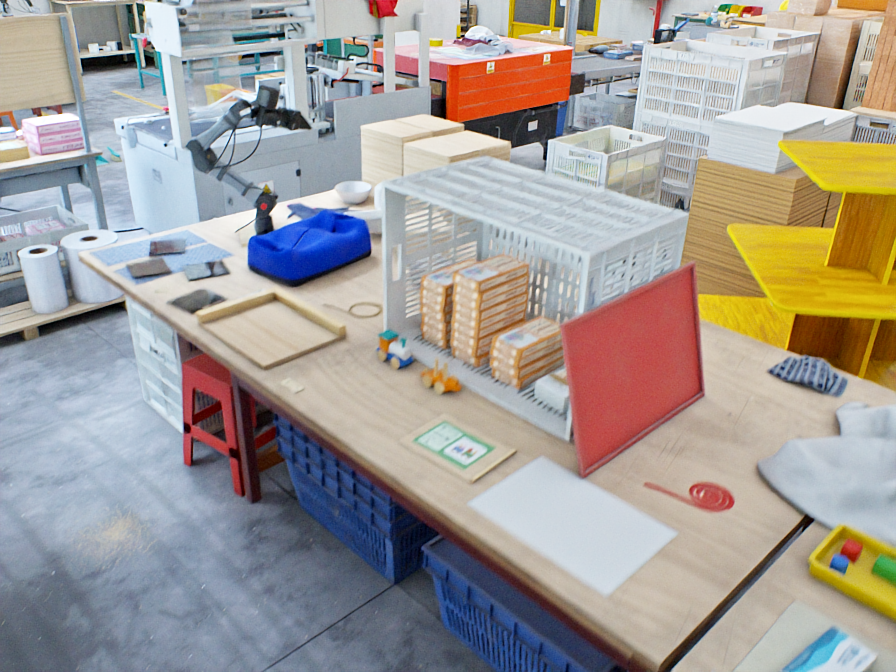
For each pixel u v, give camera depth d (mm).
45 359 3687
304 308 2404
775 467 1749
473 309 2103
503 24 13117
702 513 1670
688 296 1990
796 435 1931
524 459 1825
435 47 5864
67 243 3960
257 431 3205
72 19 9695
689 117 4737
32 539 2633
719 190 3966
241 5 4050
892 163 2681
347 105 4711
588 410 1760
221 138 4375
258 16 4311
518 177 2176
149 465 2996
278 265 2620
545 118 6190
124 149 4726
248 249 2708
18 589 2439
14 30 3656
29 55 3735
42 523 2703
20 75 3738
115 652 2238
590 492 1723
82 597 2415
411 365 2198
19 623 2323
